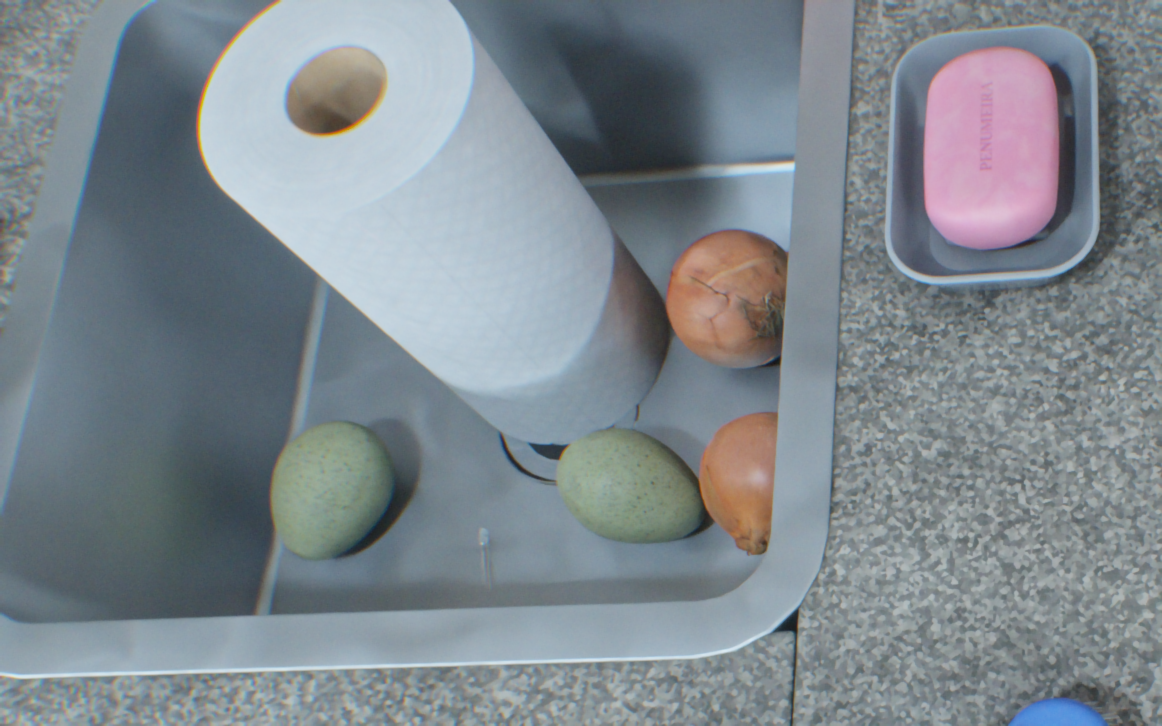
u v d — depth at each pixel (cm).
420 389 81.4
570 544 76.9
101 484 67.8
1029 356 57.9
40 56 70.8
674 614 56.2
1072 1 63.3
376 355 82.6
